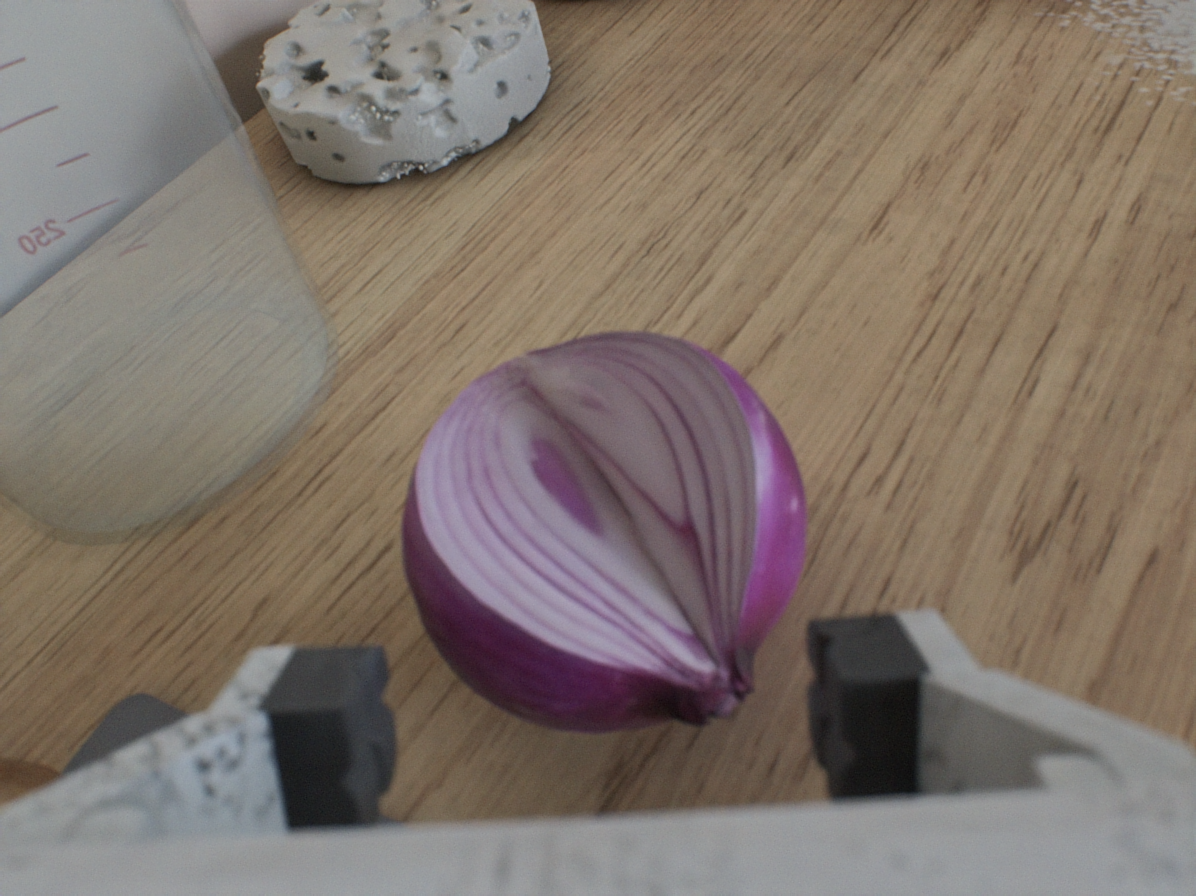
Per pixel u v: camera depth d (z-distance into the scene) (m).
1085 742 0.083
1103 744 0.082
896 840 0.061
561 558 0.157
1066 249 0.245
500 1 0.335
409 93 0.307
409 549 0.157
